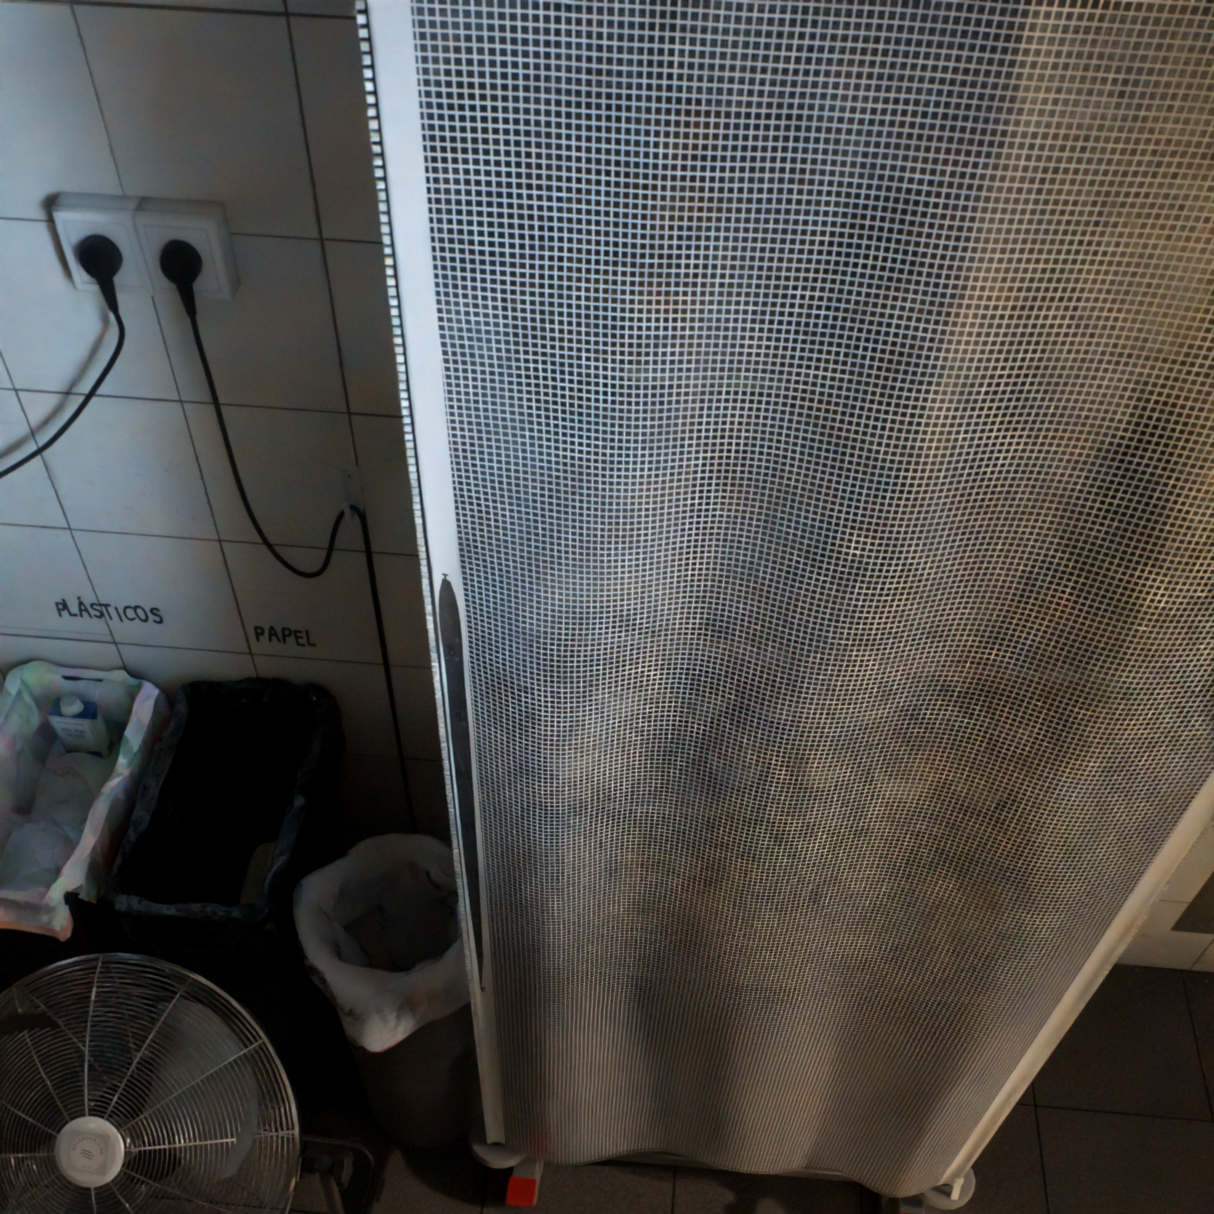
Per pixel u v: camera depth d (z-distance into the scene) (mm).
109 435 1471
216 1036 1575
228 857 1936
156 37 1113
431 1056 1709
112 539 1602
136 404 1432
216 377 1394
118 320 1289
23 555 1638
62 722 1750
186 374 1395
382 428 1430
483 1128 1789
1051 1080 2066
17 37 1122
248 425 1443
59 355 1388
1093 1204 1941
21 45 1127
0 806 1741
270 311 1323
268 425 1440
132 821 1635
